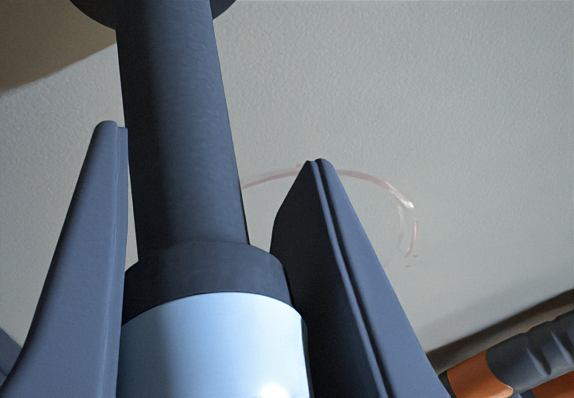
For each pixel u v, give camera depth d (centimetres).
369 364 6.3
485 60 16.4
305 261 7.7
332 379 6.9
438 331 26.3
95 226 6.2
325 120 16.9
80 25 13.7
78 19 13.6
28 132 15.4
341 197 7.7
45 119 15.3
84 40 14.0
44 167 16.3
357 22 14.9
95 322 5.5
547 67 17.0
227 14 14.1
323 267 7.3
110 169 6.7
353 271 7.0
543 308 26.5
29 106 14.9
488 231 21.9
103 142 6.9
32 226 17.7
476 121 18.0
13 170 16.2
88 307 5.6
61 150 16.0
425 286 23.6
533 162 19.7
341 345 6.8
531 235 22.5
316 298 7.4
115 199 6.5
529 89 17.4
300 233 8.0
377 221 20.4
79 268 5.8
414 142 18.1
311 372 7.3
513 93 17.4
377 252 21.6
